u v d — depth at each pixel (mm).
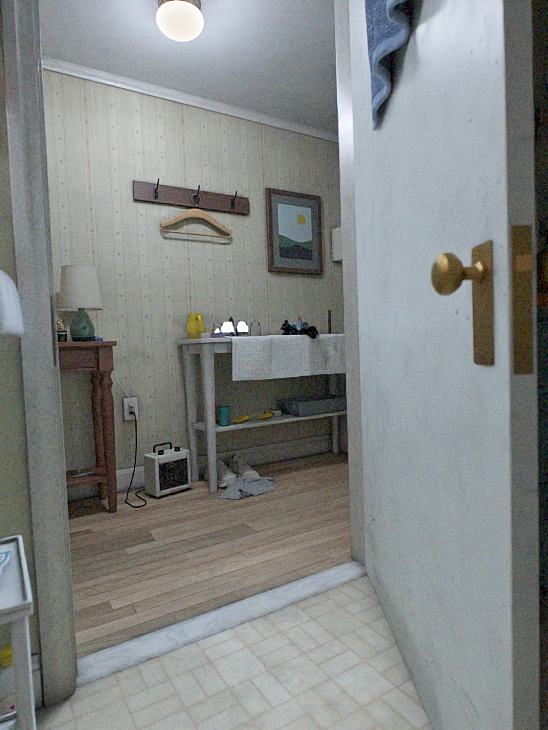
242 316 2814
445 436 749
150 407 2528
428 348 814
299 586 1413
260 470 2770
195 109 2628
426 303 816
